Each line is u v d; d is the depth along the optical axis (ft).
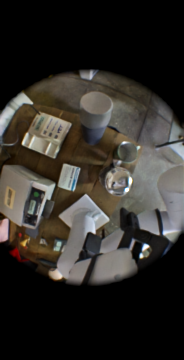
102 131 0.878
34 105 1.317
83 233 0.902
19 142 1.399
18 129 1.370
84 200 1.437
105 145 1.402
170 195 0.501
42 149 1.313
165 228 0.547
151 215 0.629
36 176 1.264
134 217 0.387
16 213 1.055
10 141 1.395
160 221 0.548
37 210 1.144
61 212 1.530
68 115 1.349
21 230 1.602
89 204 1.444
